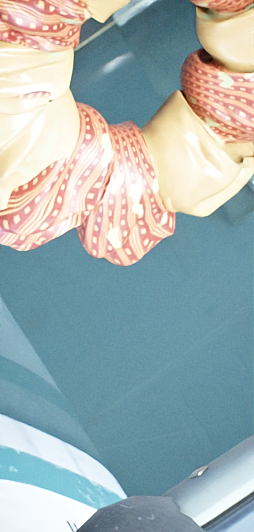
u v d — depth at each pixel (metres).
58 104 0.311
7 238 0.322
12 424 0.377
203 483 0.132
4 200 0.318
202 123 0.334
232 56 0.324
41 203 0.316
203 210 0.349
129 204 0.328
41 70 0.304
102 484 0.386
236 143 0.353
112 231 0.329
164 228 0.344
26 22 0.289
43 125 0.309
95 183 0.320
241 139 0.337
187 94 0.335
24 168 0.313
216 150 0.330
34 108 0.304
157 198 0.330
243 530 0.129
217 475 0.132
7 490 0.342
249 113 0.327
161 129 0.331
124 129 0.332
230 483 0.131
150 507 0.129
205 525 0.128
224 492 0.130
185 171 0.331
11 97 0.302
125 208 0.328
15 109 0.303
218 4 0.316
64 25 0.299
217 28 0.320
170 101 0.337
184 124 0.331
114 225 0.329
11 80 0.302
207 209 0.350
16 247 0.330
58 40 0.299
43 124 0.309
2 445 0.361
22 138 0.309
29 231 0.318
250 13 0.315
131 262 0.343
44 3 0.288
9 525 0.329
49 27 0.292
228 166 0.333
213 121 0.332
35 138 0.309
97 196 0.321
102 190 0.321
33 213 0.316
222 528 0.128
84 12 0.296
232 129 0.333
